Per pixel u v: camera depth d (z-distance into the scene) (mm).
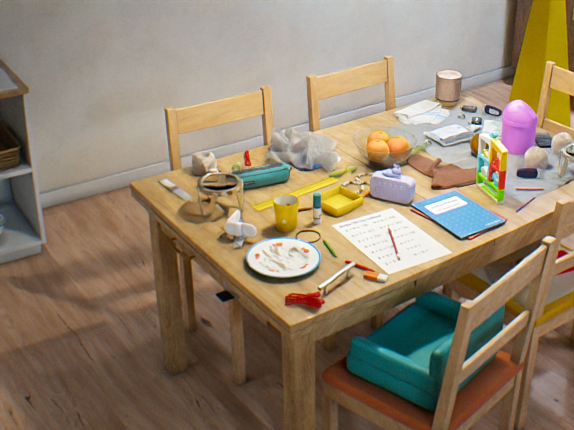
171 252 2796
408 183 2695
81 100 3980
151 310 3280
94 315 3209
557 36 4250
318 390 2903
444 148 3109
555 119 4337
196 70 4351
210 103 3057
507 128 3068
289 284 2274
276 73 4674
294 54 4720
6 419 2583
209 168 2824
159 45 4184
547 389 2936
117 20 4009
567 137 3088
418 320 2446
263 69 4614
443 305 2461
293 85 4766
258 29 4533
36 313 3175
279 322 2140
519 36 5565
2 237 3534
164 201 2653
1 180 3773
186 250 2567
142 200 2694
